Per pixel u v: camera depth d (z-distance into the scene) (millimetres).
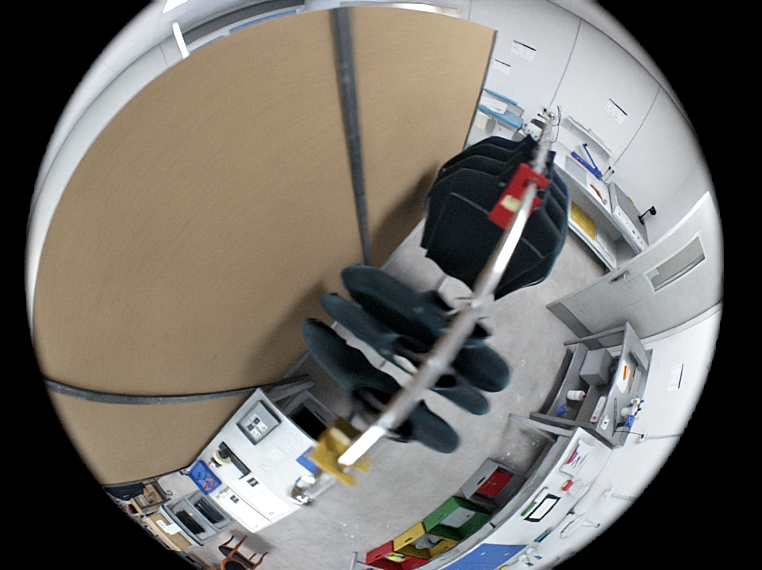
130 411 207
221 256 351
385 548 777
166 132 141
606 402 654
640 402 449
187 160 194
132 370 219
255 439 724
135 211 157
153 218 191
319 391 1614
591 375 1124
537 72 1228
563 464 534
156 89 87
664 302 509
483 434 1394
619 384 666
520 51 1134
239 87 182
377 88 377
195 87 131
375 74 340
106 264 135
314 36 188
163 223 210
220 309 421
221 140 220
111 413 137
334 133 392
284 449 717
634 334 784
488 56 589
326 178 472
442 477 1245
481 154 686
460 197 681
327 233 631
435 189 745
